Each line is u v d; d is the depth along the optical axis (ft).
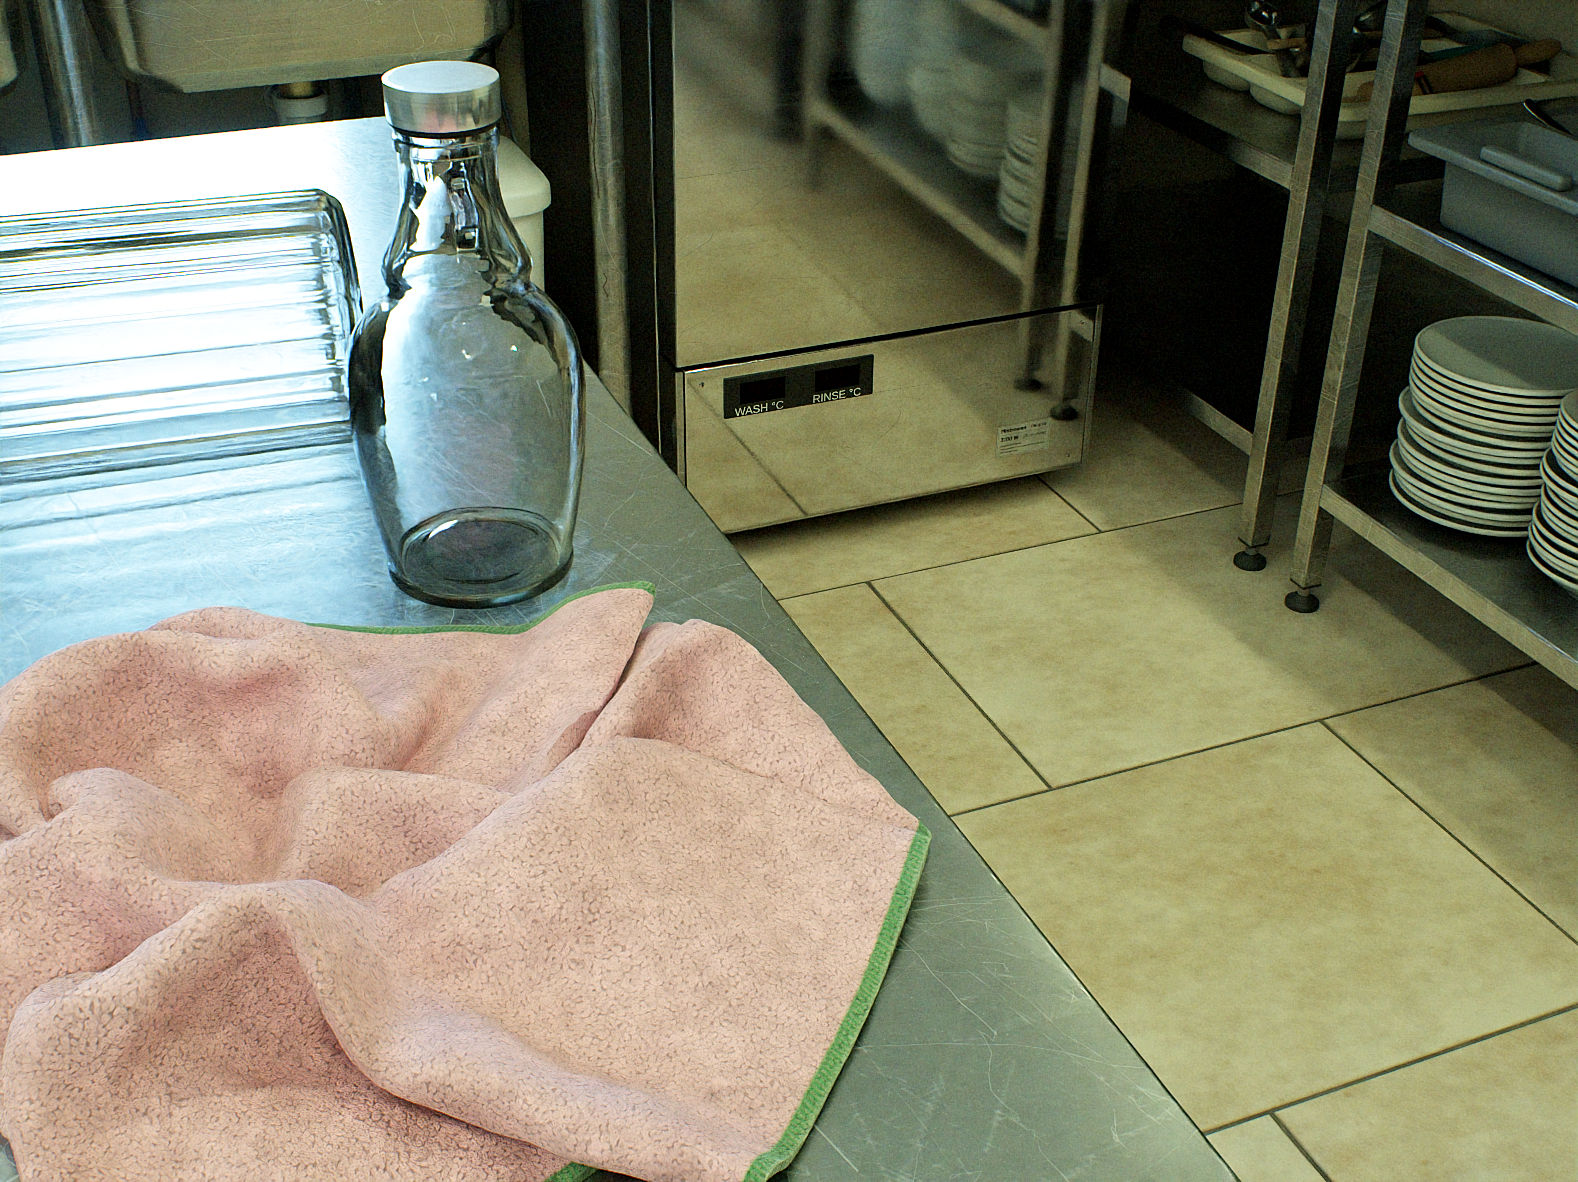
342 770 1.480
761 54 6.733
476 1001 1.331
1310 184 6.990
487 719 1.628
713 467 7.543
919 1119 1.292
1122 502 8.356
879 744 1.675
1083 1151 1.268
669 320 7.216
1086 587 7.709
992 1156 1.264
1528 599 6.510
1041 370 7.960
